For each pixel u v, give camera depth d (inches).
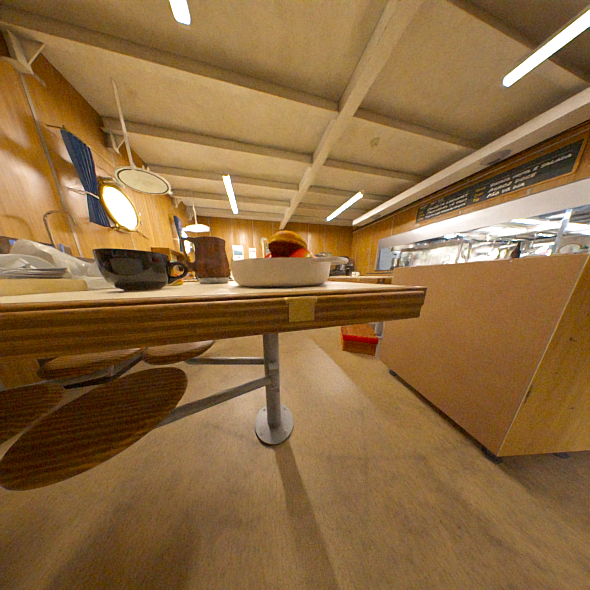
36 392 15.67
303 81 46.25
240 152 66.16
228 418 29.55
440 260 231.90
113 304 6.27
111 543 15.79
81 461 9.85
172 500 18.77
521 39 38.00
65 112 43.98
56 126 39.99
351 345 54.00
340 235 183.01
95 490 19.79
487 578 13.63
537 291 16.32
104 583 13.72
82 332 5.80
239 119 57.04
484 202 80.62
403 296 9.35
